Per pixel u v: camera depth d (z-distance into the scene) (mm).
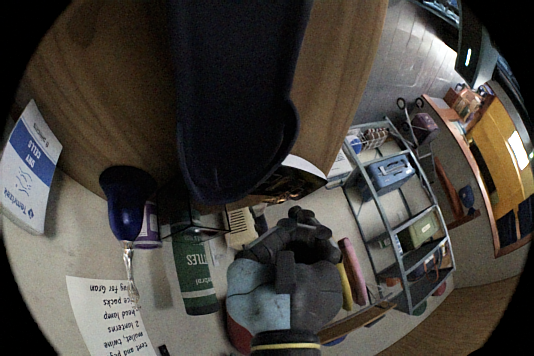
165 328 236
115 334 112
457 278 1040
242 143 167
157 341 189
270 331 106
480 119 1355
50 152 74
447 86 1181
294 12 66
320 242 174
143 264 276
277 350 87
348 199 1706
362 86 172
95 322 91
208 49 79
